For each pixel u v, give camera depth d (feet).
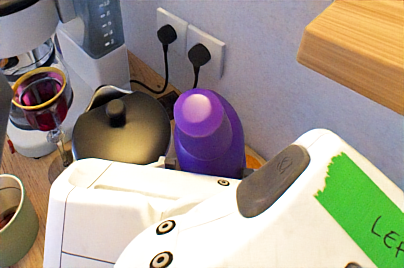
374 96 0.412
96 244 0.473
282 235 0.270
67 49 2.093
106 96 1.314
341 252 0.265
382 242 0.267
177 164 1.183
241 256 0.264
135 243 0.361
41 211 1.503
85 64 1.902
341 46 0.422
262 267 0.261
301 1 1.155
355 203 0.278
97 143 1.032
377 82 0.401
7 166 1.720
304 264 0.261
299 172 0.299
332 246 0.267
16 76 1.579
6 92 0.188
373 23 0.454
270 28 1.320
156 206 0.541
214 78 1.784
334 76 0.447
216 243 0.280
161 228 0.353
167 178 0.636
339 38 0.427
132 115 1.122
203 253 0.274
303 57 0.477
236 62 1.578
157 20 1.980
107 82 1.890
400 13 0.473
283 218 0.275
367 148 1.171
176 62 2.058
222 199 0.351
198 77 1.914
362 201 0.279
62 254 0.482
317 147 0.314
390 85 0.390
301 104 1.344
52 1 1.541
